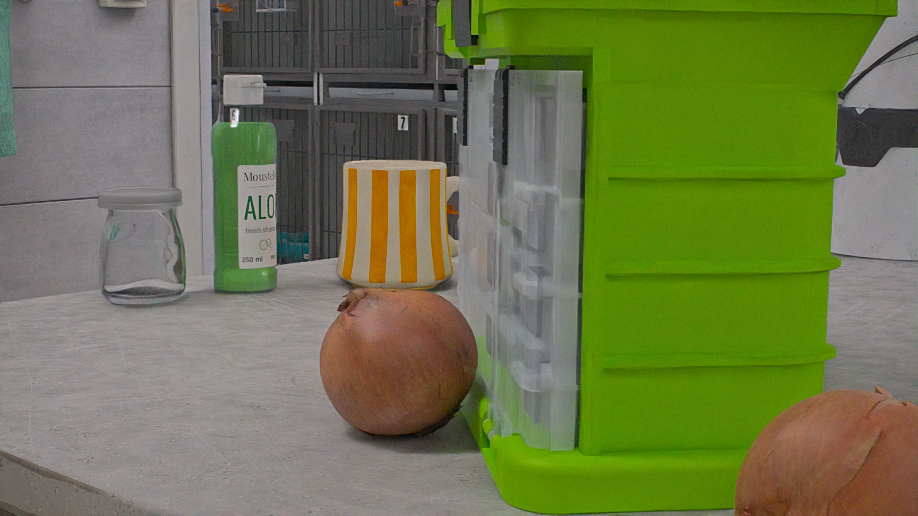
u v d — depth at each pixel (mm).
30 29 2272
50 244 2345
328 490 548
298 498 538
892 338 873
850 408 401
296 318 923
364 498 539
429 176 1029
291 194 5592
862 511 382
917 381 751
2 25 2133
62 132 2339
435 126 4500
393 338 598
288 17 5479
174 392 710
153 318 917
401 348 597
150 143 2480
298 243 5268
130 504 537
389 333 599
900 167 1236
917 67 1223
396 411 603
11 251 2289
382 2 5024
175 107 2500
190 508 524
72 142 2356
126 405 681
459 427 647
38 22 2282
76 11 2334
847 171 1273
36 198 2315
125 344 831
